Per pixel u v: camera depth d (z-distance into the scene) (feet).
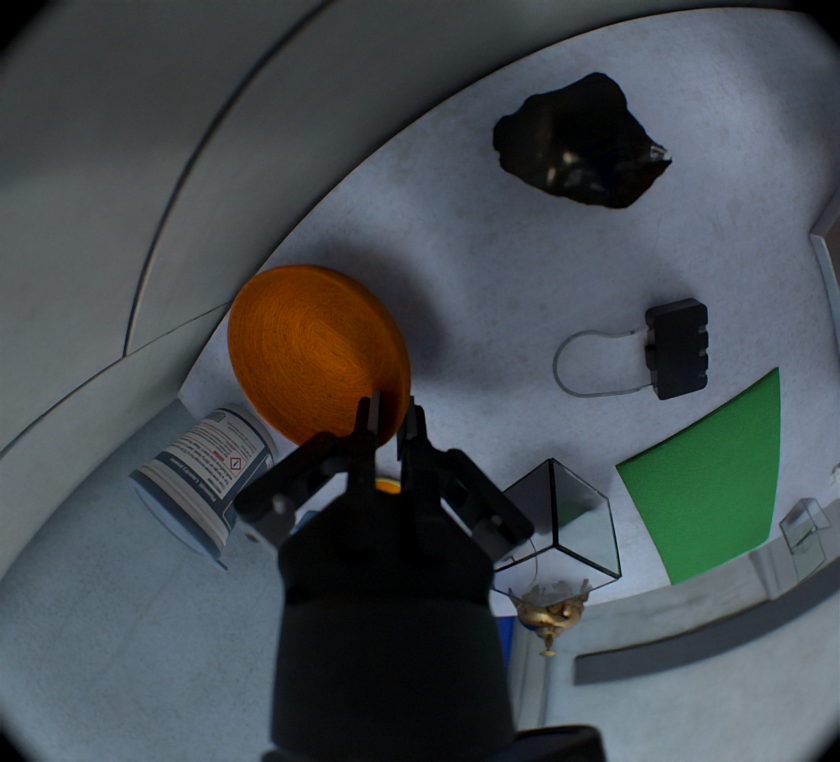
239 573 1.071
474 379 0.641
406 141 0.423
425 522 0.349
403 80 0.282
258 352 0.612
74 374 0.289
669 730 1.171
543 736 0.192
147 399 0.763
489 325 0.571
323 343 0.660
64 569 0.444
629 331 0.475
